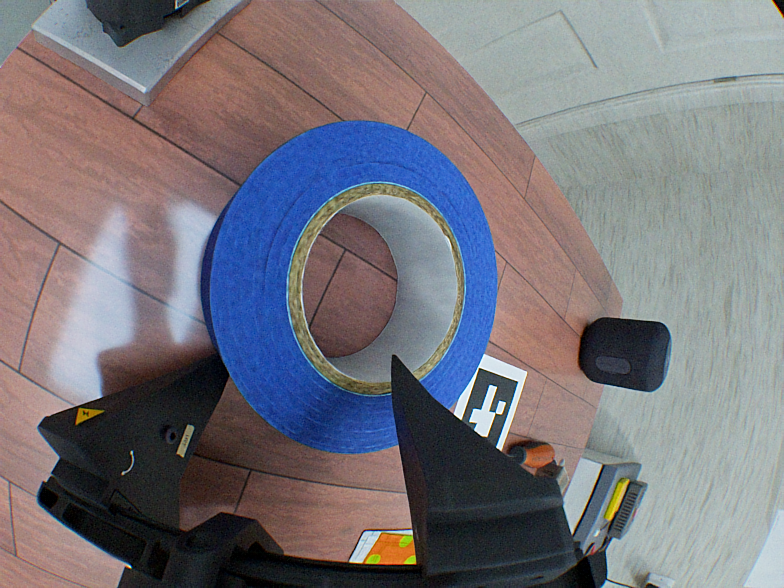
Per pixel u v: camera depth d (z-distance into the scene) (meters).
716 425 0.523
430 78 0.209
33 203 0.084
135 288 0.117
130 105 0.107
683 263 0.764
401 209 0.151
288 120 0.154
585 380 0.380
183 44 0.105
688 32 0.420
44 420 0.058
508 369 0.268
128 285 0.115
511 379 0.272
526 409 0.292
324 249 0.170
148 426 0.084
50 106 0.082
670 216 0.842
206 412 0.115
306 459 0.166
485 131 0.243
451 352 0.157
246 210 0.101
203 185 0.133
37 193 0.085
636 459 0.661
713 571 0.312
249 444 0.148
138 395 0.085
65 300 0.097
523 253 0.274
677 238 0.803
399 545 0.202
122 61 0.090
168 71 0.106
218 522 0.057
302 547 0.163
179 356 0.129
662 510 0.530
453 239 0.156
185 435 0.101
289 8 0.146
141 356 0.119
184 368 0.110
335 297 0.175
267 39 0.142
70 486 0.057
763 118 0.438
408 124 0.198
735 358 0.545
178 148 0.124
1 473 0.063
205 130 0.131
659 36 0.490
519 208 0.270
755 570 0.207
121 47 0.088
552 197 0.306
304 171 0.112
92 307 0.105
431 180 0.147
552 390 0.322
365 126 0.126
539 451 0.275
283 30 0.146
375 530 0.194
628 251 0.936
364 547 0.185
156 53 0.098
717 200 0.708
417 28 0.201
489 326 0.174
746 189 0.619
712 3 0.302
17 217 0.079
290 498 0.160
